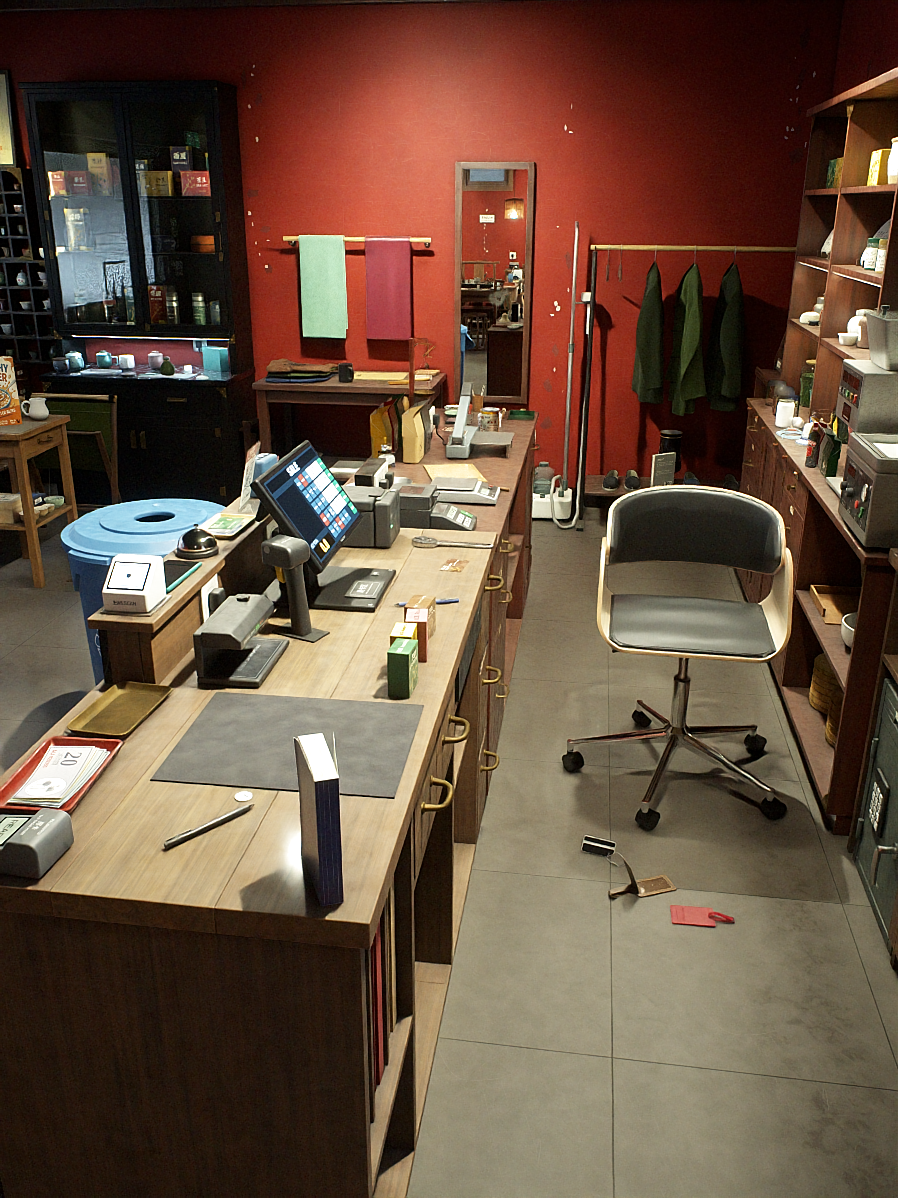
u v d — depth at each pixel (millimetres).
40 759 1530
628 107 5238
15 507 4663
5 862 1266
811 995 2312
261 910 1218
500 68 5258
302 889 1256
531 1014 2253
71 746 1552
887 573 2603
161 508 3344
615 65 5178
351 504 2326
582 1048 2163
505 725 3502
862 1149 1935
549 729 3477
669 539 3190
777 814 2967
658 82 5177
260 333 5942
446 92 5336
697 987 2333
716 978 2361
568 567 5033
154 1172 1422
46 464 5665
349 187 5577
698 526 3164
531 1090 2059
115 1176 1437
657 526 3170
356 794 1453
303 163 5566
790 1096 2049
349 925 1202
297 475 2147
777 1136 1961
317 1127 1344
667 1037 2193
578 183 5403
